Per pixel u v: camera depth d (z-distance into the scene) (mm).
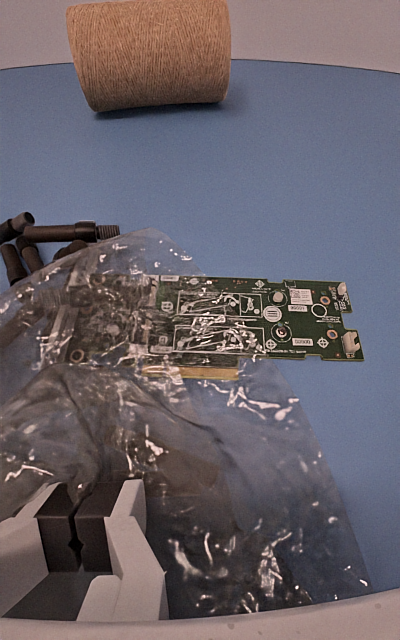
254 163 244
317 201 215
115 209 211
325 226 200
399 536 104
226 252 186
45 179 235
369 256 185
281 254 185
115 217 206
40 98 339
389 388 137
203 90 276
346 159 250
